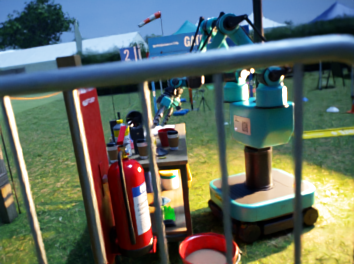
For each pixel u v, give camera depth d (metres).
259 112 1.686
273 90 1.576
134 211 1.175
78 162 1.178
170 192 2.161
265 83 1.595
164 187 2.210
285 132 1.720
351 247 1.624
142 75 0.476
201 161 3.261
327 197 2.190
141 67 0.473
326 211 2.004
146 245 1.230
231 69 0.467
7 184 2.412
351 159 2.817
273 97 1.585
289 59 0.452
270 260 1.617
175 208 1.922
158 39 3.710
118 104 9.047
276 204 1.747
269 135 1.696
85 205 1.224
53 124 6.801
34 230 0.581
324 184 2.396
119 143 1.162
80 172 1.188
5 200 2.363
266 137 1.701
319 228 1.837
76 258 1.845
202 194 2.480
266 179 1.886
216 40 1.588
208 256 1.443
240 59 0.455
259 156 1.848
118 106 8.640
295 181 0.512
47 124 6.939
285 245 1.701
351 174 2.506
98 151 1.207
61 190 2.943
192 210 2.241
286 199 1.762
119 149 1.169
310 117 4.606
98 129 1.236
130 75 0.477
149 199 2.092
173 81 1.591
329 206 2.067
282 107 1.591
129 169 1.148
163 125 1.742
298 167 0.503
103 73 0.480
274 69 1.564
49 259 1.869
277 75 1.564
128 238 1.202
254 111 1.713
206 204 2.306
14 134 0.537
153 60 0.474
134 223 1.186
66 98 1.116
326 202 2.124
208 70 0.467
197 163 3.214
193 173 2.950
